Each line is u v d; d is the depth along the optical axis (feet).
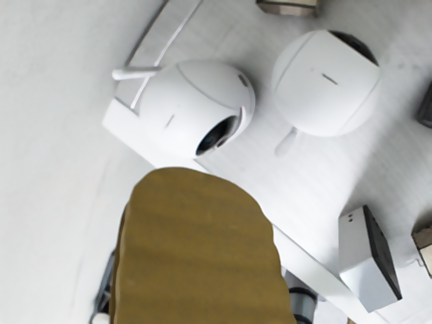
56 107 0.554
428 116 0.742
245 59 0.700
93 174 1.168
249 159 0.958
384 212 1.117
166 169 0.438
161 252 0.370
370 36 0.654
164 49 0.633
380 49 0.684
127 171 1.618
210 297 0.398
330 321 6.396
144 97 0.476
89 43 0.466
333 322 6.419
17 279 0.927
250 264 0.487
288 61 0.459
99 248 2.102
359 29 0.639
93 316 3.300
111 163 1.293
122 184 1.695
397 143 0.915
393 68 0.727
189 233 0.417
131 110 0.771
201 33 0.616
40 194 0.788
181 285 0.369
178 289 0.364
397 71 0.734
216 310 0.394
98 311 3.316
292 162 0.972
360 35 0.653
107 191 1.513
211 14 0.574
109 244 2.347
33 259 1.013
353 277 0.869
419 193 1.051
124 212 0.390
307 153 0.949
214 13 0.573
